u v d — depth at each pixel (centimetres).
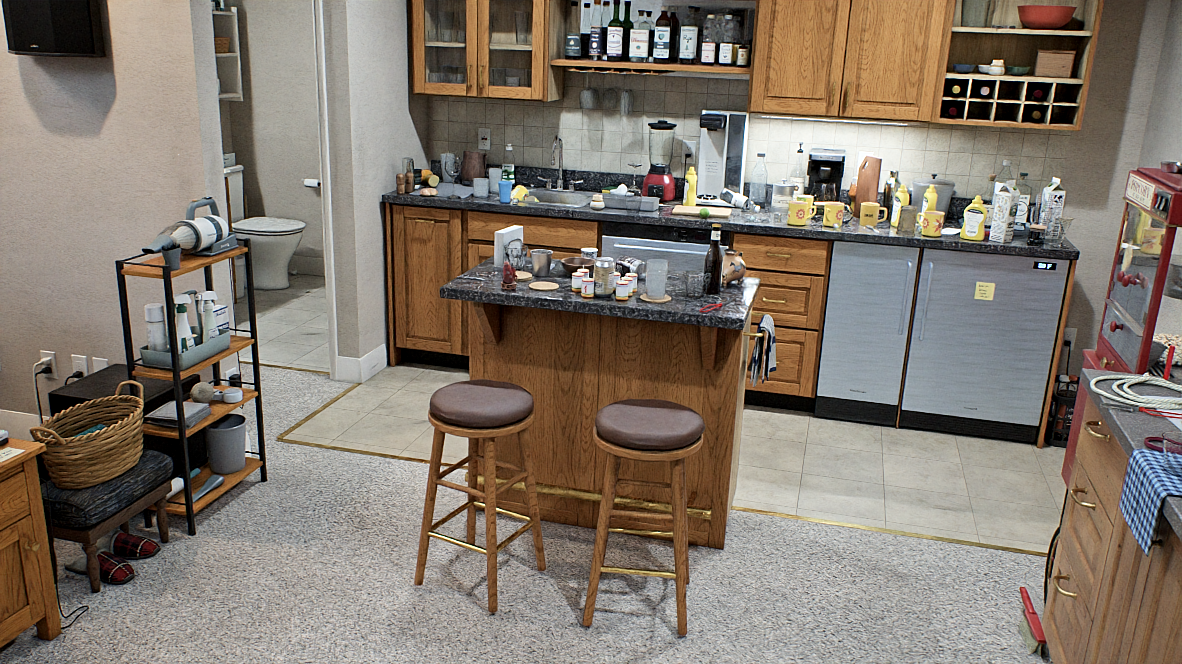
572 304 314.6
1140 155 455.8
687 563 320.8
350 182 468.2
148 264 319.5
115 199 372.0
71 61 360.0
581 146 523.2
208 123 358.2
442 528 357.5
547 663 284.0
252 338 370.4
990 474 417.9
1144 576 208.6
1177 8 426.4
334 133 463.2
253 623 297.8
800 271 451.7
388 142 499.1
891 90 446.5
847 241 443.0
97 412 353.1
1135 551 216.4
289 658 282.2
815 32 447.8
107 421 329.2
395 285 507.7
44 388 407.4
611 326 336.3
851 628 305.9
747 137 495.7
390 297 510.6
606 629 301.0
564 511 361.7
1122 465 232.0
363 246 485.3
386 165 499.8
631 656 288.5
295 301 635.1
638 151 516.0
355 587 318.5
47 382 406.0
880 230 446.6
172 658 280.4
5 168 381.0
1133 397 244.7
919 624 309.3
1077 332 486.1
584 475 355.3
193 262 335.3
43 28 342.2
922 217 458.9
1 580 266.5
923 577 336.4
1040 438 445.1
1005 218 425.6
